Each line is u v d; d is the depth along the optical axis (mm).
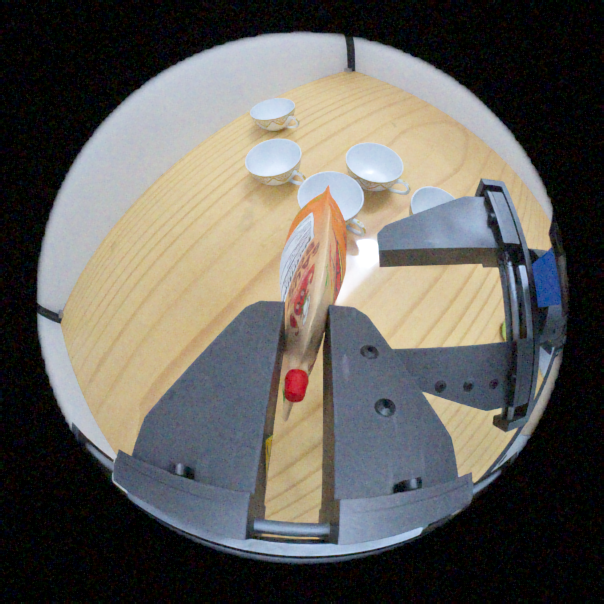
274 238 400
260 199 422
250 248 400
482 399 86
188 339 373
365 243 383
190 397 60
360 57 455
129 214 460
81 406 330
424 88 429
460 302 345
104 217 417
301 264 110
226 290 386
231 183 440
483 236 103
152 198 460
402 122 451
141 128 327
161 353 372
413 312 350
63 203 262
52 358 302
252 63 359
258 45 296
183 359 366
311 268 91
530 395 73
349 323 89
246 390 64
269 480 308
